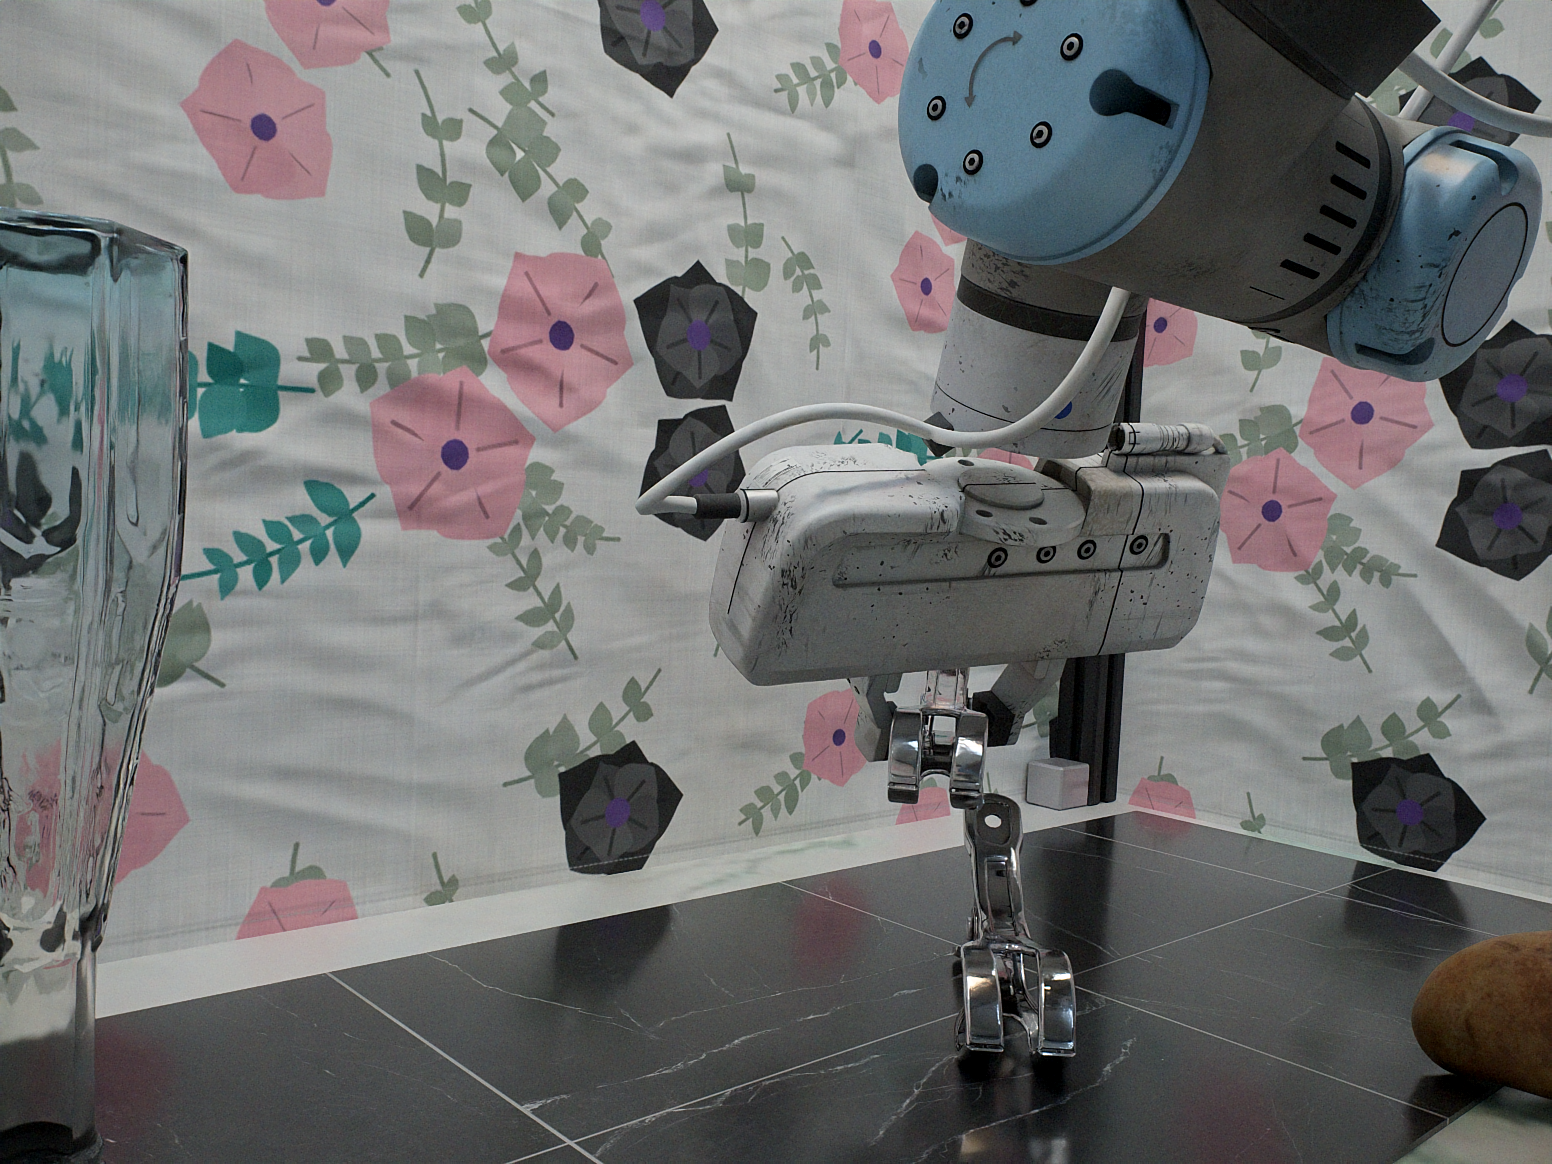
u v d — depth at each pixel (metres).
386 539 0.523
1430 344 0.334
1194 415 0.799
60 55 0.434
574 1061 0.394
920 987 0.473
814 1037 0.422
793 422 0.409
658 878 0.607
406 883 0.539
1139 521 0.481
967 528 0.447
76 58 0.437
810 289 0.668
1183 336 0.805
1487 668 0.675
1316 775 0.742
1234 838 0.740
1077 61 0.245
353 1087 0.369
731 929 0.529
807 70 0.657
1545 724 0.655
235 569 0.484
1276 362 0.760
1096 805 0.824
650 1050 0.405
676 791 0.632
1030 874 0.638
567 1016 0.429
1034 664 0.509
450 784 0.550
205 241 0.469
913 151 0.274
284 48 0.483
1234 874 0.658
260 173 0.480
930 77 0.270
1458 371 0.686
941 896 0.592
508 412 0.556
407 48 0.515
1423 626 0.698
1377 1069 0.418
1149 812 0.811
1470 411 0.681
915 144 0.273
